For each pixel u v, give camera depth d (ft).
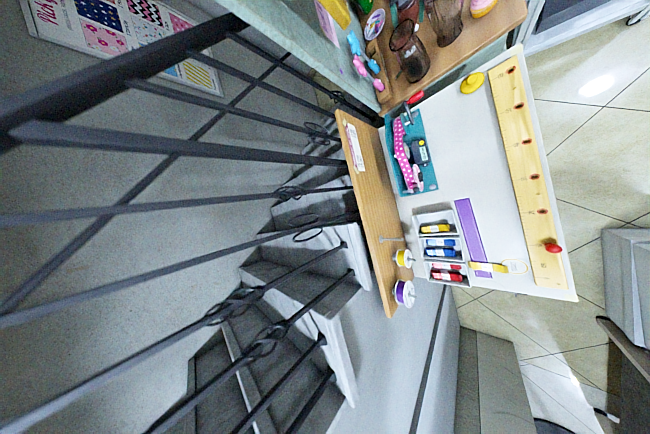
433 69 1.710
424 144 1.675
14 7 2.070
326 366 1.291
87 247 2.156
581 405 3.083
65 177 2.126
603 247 2.552
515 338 3.573
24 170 1.938
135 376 2.256
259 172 4.112
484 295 3.815
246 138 4.015
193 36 0.879
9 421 0.437
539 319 3.247
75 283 2.051
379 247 1.583
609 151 2.377
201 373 2.384
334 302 1.395
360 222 1.867
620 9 1.928
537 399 3.520
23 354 1.762
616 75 2.231
